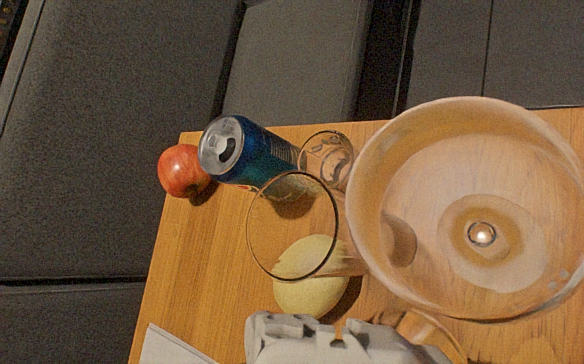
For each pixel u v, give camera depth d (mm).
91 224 671
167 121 795
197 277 432
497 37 995
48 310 619
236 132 277
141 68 733
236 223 414
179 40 806
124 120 711
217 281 410
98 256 686
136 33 719
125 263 735
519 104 920
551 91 884
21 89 568
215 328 394
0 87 578
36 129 585
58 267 630
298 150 341
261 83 878
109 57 677
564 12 909
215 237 429
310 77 785
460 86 1024
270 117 836
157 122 774
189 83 839
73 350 659
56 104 607
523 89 923
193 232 457
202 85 872
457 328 254
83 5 631
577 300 219
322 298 274
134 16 713
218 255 419
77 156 641
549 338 223
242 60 940
